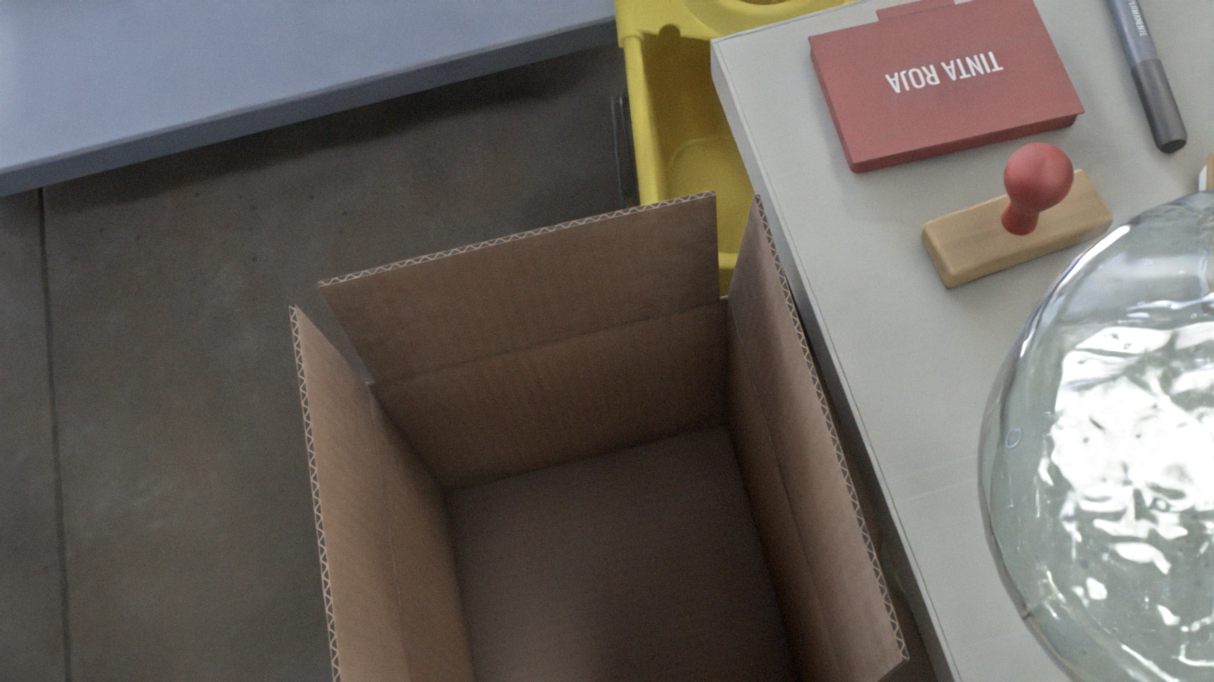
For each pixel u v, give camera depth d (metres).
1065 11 0.679
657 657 0.811
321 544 0.533
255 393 1.632
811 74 0.674
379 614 0.585
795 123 0.660
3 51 1.619
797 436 0.592
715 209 0.612
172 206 1.774
